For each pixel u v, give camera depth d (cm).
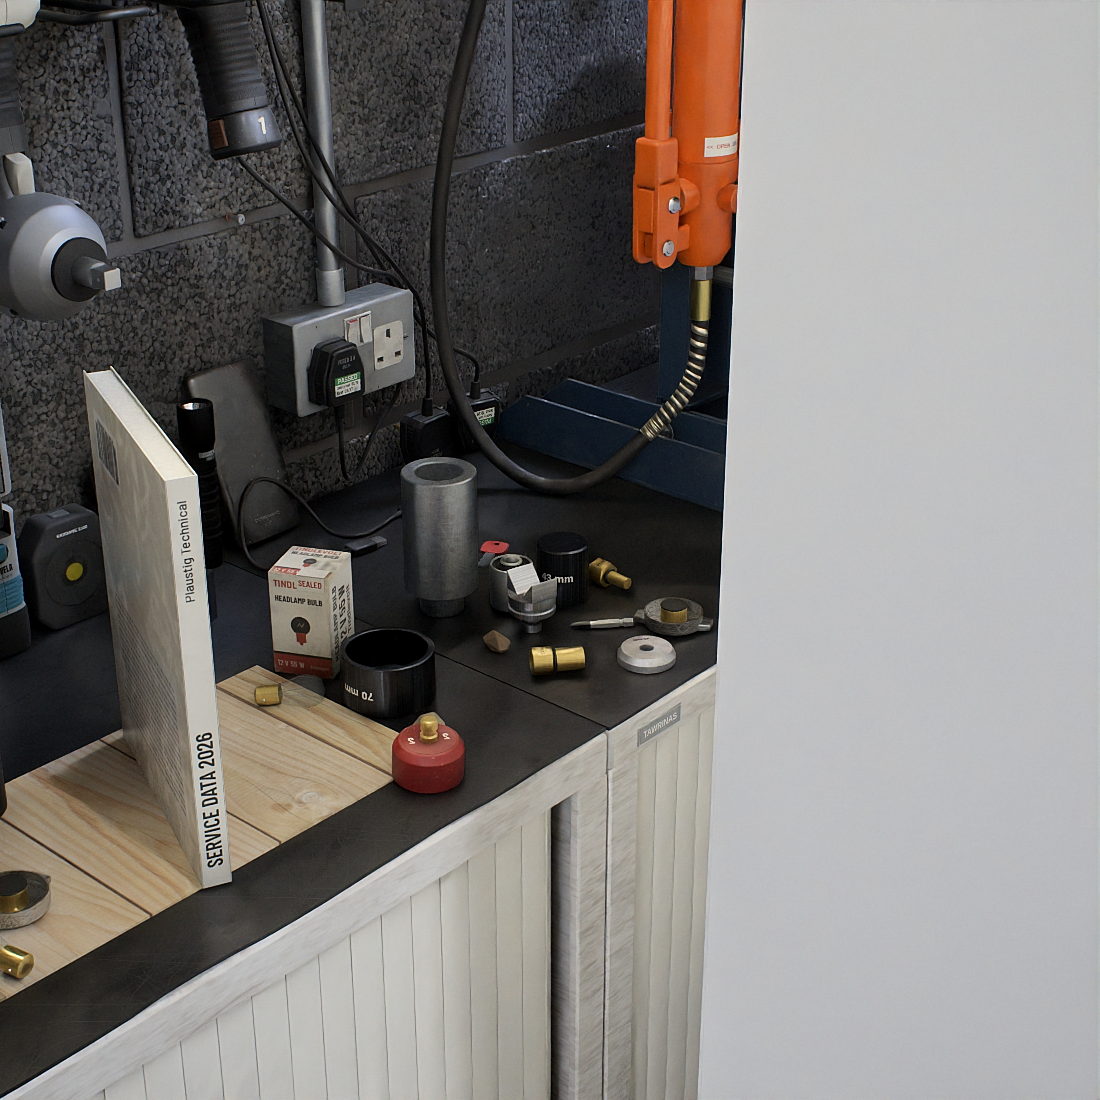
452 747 125.0
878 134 82.0
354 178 166.5
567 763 129.9
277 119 157.8
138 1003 104.9
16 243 120.9
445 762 124.2
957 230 81.0
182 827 117.1
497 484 173.8
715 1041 108.3
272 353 163.4
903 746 92.2
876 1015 99.3
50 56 139.5
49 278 121.4
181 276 154.6
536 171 185.3
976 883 92.0
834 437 88.8
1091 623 83.0
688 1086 161.1
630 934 143.1
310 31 155.2
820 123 83.7
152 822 121.4
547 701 136.6
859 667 92.4
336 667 139.6
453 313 181.8
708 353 180.6
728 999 106.4
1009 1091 95.0
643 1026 152.0
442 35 169.9
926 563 87.7
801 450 90.4
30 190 123.8
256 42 153.8
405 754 124.4
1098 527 81.2
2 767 128.0
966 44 77.9
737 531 94.6
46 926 111.1
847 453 88.6
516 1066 138.8
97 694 137.3
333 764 128.0
